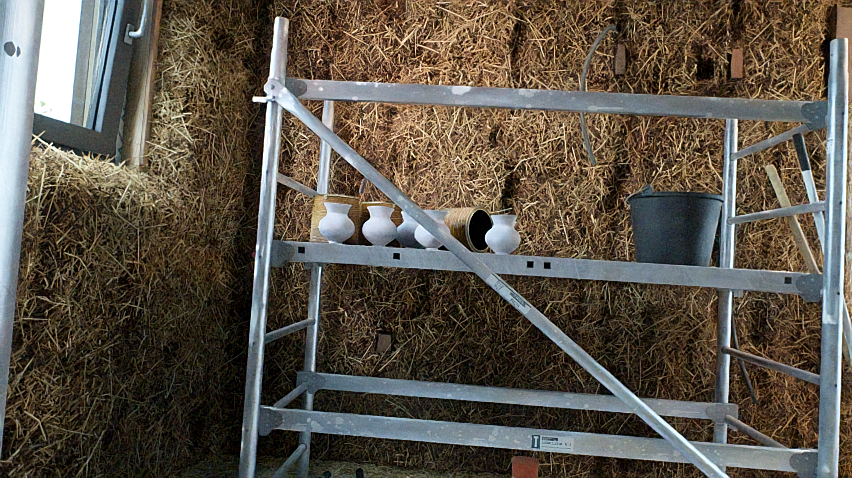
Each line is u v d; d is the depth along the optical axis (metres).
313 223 1.929
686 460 1.629
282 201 2.466
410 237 1.905
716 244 2.415
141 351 1.898
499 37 2.445
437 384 2.231
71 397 1.634
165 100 2.011
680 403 2.171
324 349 2.415
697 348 2.351
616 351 2.369
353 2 2.453
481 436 1.668
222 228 2.345
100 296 1.656
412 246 1.936
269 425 1.705
